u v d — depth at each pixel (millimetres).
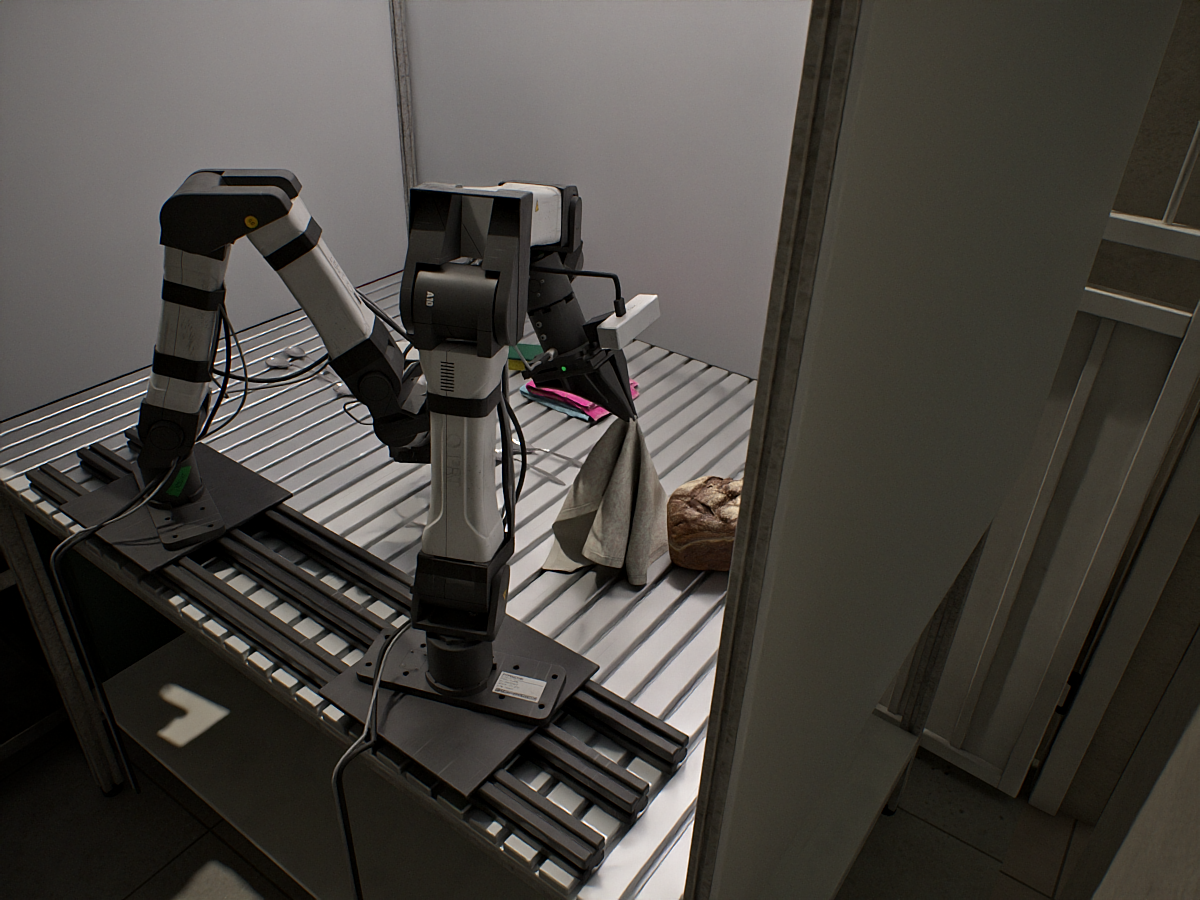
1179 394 1265
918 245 487
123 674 1654
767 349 424
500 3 1529
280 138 1564
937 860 1652
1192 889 292
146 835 1638
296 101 1564
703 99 1384
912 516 742
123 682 1638
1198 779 347
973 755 1760
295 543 1114
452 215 744
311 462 1287
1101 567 1435
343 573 1073
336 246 1741
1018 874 1634
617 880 769
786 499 454
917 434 649
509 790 810
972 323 673
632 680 960
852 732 874
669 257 1542
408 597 1011
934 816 1729
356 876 889
